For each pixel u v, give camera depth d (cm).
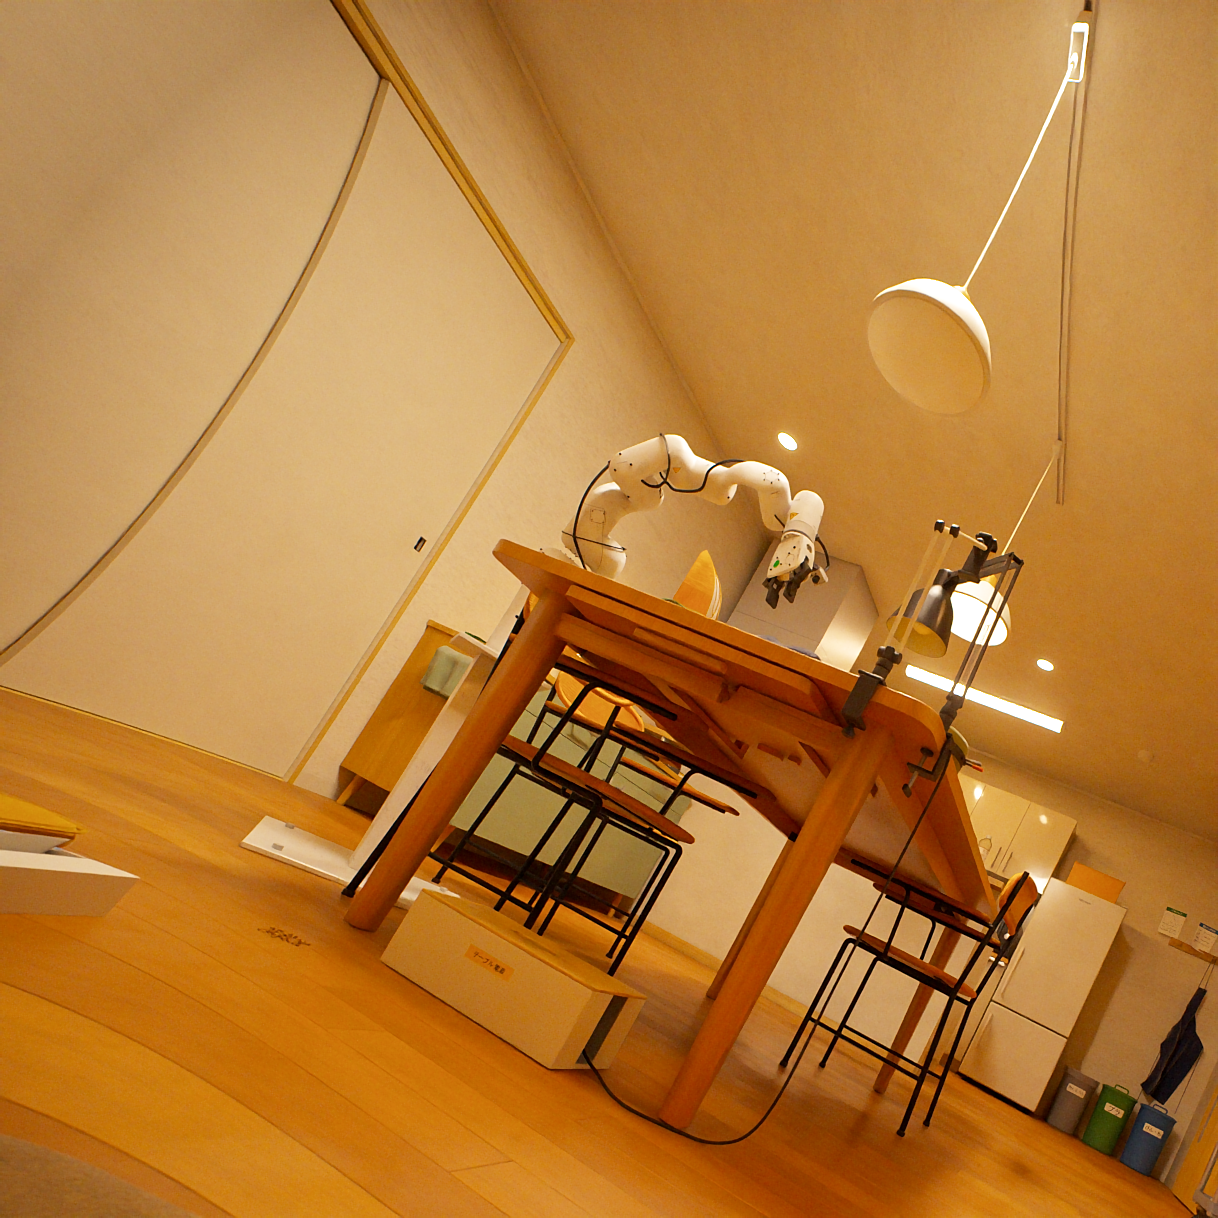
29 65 208.8
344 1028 89.2
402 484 271.8
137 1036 69.2
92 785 150.5
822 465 371.2
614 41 243.7
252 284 231.4
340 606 270.1
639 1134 103.7
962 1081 499.9
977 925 364.8
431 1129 75.8
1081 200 208.1
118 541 226.1
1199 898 570.1
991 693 519.3
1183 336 226.4
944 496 348.3
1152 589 339.1
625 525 365.5
